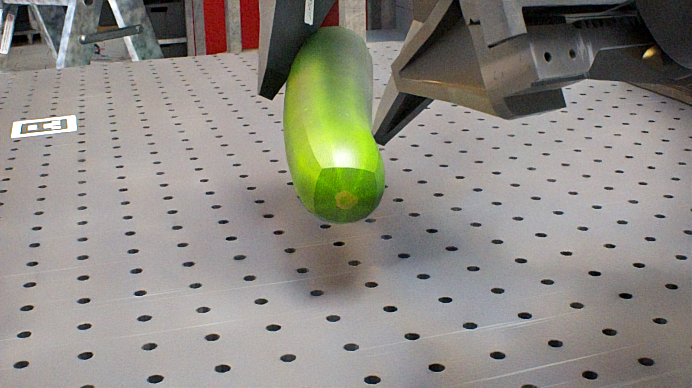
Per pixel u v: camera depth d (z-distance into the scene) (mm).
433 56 289
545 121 639
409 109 376
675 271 376
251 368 306
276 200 480
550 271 381
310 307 353
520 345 318
